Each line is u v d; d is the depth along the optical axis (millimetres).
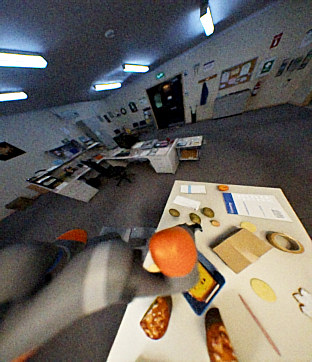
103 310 892
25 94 1845
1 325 141
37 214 2453
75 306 156
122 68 2470
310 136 1795
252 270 440
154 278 229
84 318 888
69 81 2133
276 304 364
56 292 164
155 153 1780
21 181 2991
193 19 1652
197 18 1665
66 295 160
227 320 367
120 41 1524
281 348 307
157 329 334
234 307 384
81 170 2178
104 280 177
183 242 239
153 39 1782
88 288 168
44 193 3269
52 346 820
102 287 172
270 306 364
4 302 156
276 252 459
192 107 4188
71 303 156
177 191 916
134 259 224
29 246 220
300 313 339
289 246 462
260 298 382
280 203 605
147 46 1929
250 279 423
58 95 2634
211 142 2692
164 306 379
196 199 794
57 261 292
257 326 343
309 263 411
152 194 1830
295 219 528
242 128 2793
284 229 511
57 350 797
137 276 195
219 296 413
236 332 346
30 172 3128
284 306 357
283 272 412
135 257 230
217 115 3891
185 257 216
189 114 4470
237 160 1867
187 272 211
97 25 1136
